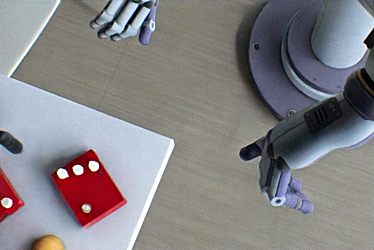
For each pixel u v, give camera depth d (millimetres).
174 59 2131
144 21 1039
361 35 1750
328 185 2017
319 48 1941
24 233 1208
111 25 1015
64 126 1279
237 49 2151
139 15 1019
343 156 2049
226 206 1985
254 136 2059
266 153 723
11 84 1303
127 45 2141
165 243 1941
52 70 2103
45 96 1297
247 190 2003
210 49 2148
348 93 674
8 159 1253
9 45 1643
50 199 1232
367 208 1998
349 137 671
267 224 1972
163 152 1271
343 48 1843
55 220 1219
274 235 1962
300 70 1986
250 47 2105
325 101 705
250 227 1967
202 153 2035
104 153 1265
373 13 682
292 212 1986
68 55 2122
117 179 1250
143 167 1259
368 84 663
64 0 2185
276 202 724
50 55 2119
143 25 1037
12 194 1194
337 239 1964
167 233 1951
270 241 1955
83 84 2092
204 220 1968
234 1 2207
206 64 2130
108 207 1195
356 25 1688
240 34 2169
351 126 671
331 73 1987
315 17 2045
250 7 2202
